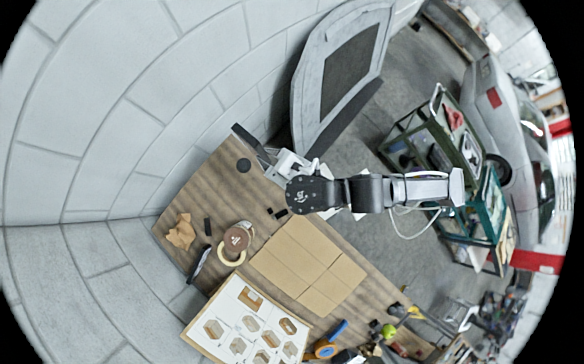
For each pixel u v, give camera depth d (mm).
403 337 1093
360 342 534
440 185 219
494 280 1233
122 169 394
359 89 1590
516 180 781
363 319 555
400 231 1453
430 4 1603
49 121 115
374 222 1469
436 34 1951
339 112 1600
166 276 500
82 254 244
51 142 136
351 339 540
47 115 105
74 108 160
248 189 632
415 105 1642
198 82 436
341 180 233
